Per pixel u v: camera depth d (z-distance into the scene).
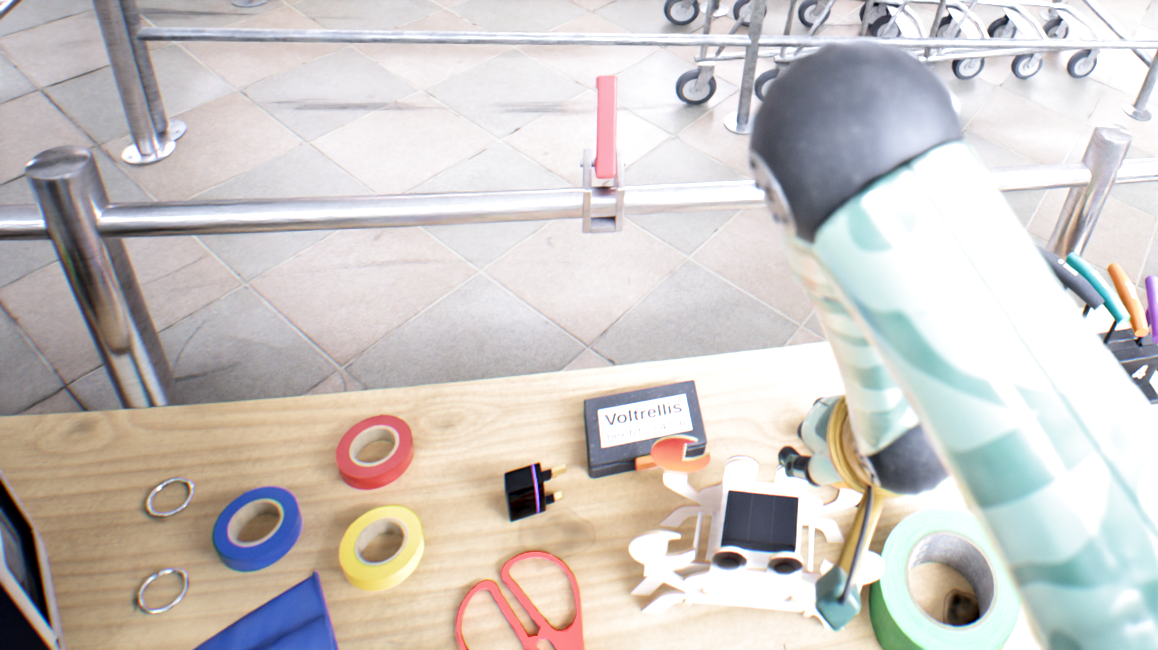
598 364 1.664
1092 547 0.200
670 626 0.643
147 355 0.736
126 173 1.817
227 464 0.672
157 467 0.655
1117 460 0.209
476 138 2.177
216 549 0.614
